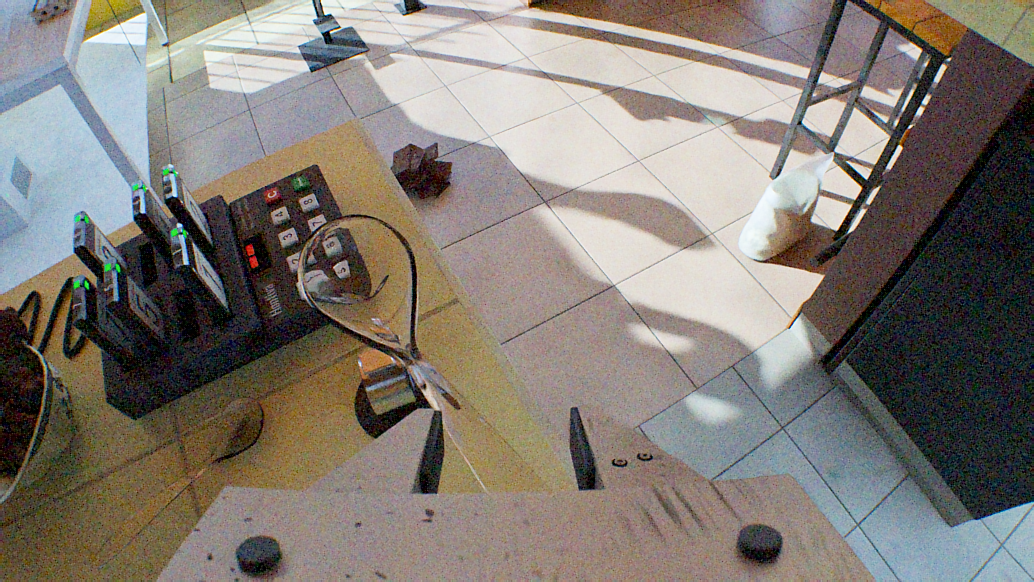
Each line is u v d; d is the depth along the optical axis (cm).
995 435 97.1
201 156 211.4
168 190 41.1
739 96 218.2
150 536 36.5
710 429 139.5
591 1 266.8
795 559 6.2
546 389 148.3
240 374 44.6
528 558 6.7
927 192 94.5
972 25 70.5
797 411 140.5
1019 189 75.6
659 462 11.8
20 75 106.8
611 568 6.4
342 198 55.7
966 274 92.6
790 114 211.4
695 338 155.0
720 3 266.1
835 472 130.0
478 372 44.1
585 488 12.3
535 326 159.5
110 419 42.2
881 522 121.0
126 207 164.0
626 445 12.7
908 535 118.1
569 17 257.4
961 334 98.6
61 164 182.2
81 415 42.3
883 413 130.1
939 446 114.1
